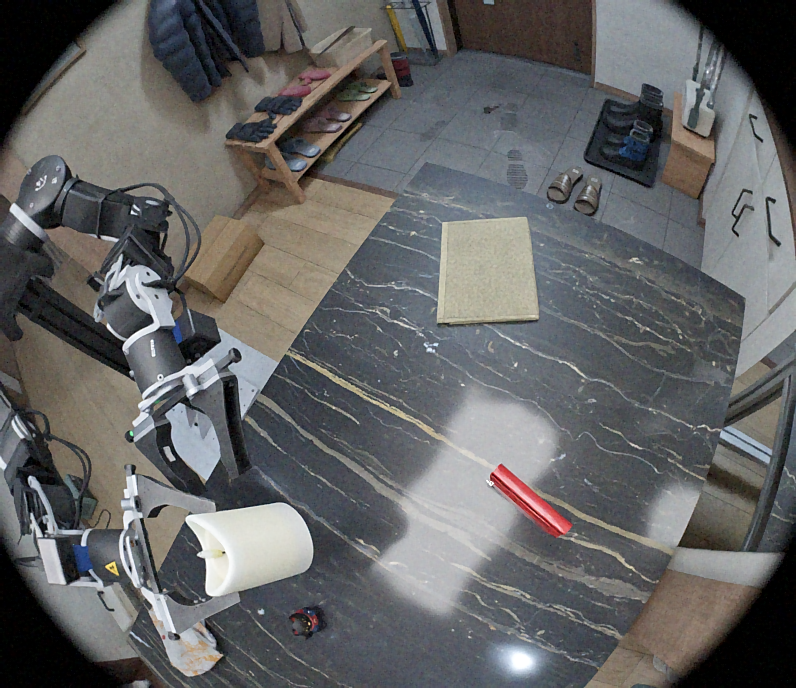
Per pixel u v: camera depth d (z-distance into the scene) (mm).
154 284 335
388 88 2188
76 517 294
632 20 1251
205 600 279
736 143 889
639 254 609
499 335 613
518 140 1767
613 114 1646
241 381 996
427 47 2251
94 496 1525
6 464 303
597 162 1585
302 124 1915
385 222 750
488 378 591
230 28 1204
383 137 1972
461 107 1959
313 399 641
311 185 1934
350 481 576
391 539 529
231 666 473
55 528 237
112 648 818
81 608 887
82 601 932
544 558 470
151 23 851
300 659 469
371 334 663
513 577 469
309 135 1921
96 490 1535
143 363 313
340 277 722
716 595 298
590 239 642
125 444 1594
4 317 374
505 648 424
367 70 2180
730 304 529
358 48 1679
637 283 590
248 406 965
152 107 1216
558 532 445
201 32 1057
